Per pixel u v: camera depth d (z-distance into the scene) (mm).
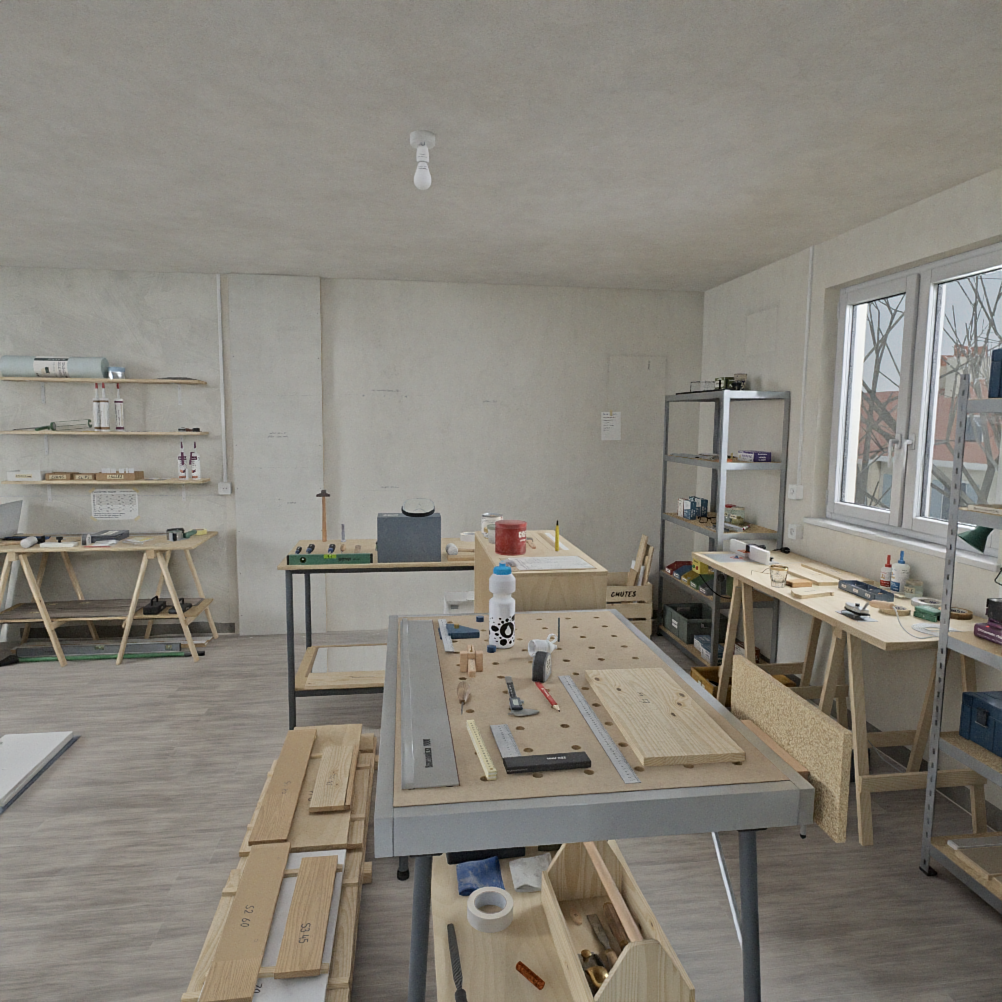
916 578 2994
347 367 4791
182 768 3016
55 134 2346
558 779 1231
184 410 4675
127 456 4657
